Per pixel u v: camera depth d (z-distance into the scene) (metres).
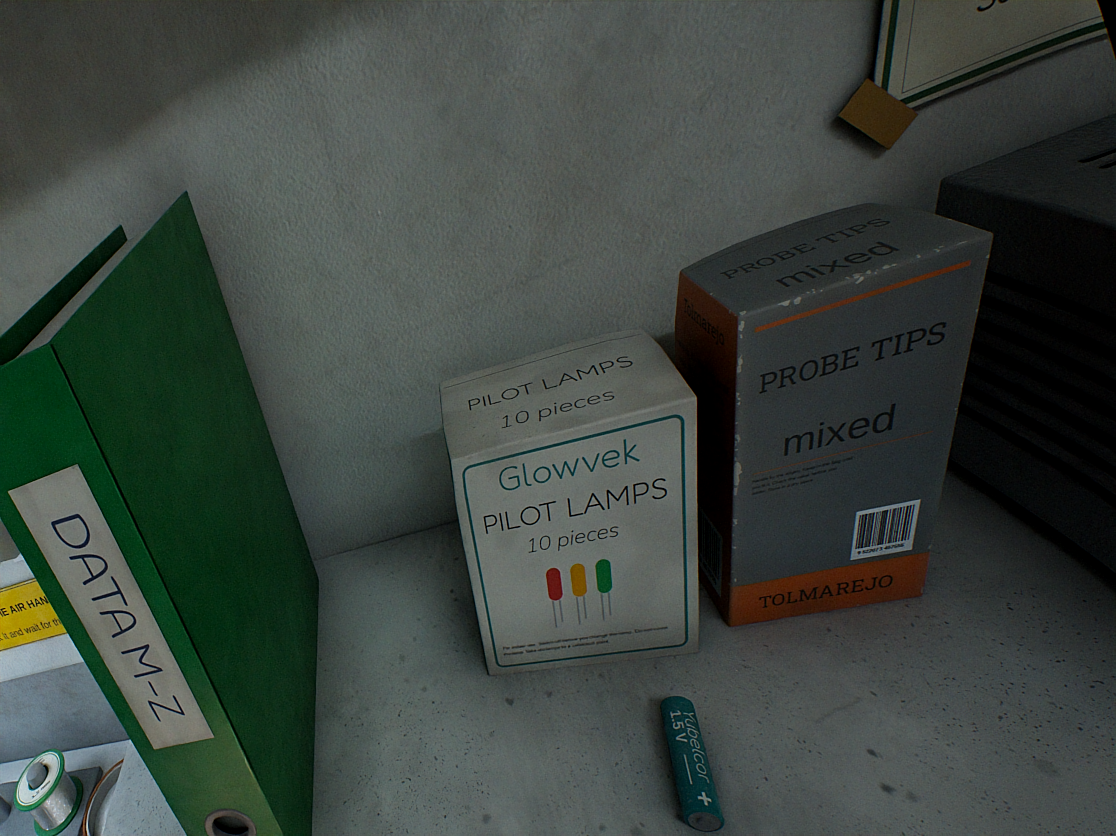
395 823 0.305
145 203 0.378
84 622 0.229
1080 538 0.262
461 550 0.426
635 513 0.276
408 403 0.415
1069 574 0.265
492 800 0.293
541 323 0.377
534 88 0.321
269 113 0.345
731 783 0.258
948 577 0.284
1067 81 0.292
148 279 0.263
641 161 0.330
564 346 0.313
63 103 0.357
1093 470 0.250
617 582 0.295
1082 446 0.253
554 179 0.340
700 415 0.289
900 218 0.241
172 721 0.250
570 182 0.339
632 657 0.315
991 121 0.303
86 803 0.579
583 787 0.281
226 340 0.360
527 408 0.287
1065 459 0.261
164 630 0.227
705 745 0.273
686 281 0.278
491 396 0.307
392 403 0.417
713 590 0.316
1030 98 0.297
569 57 0.313
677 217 0.340
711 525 0.303
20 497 0.206
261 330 0.406
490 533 0.298
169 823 0.361
